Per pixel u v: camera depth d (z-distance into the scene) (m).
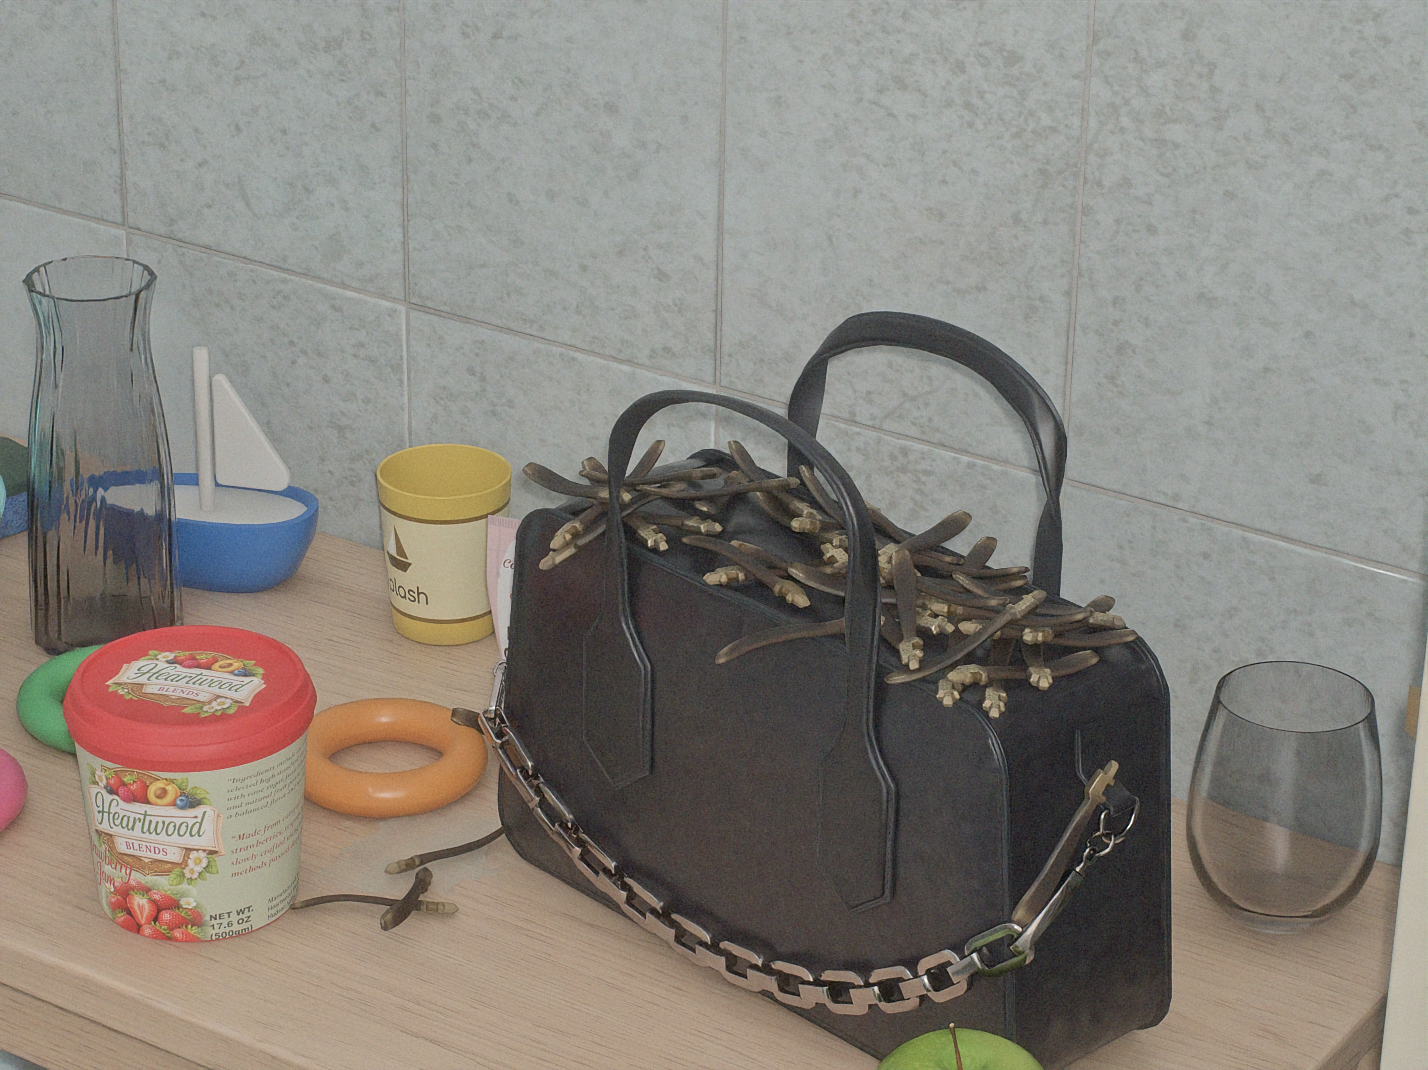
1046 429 1.579
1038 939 1.542
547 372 1.976
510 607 1.835
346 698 1.916
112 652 1.712
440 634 1.968
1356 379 1.704
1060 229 1.765
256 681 1.688
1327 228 1.686
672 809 1.658
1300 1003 1.661
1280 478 1.745
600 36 1.879
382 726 1.862
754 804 1.614
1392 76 1.642
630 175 1.899
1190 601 1.798
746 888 1.635
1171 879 1.760
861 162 1.816
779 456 1.908
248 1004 1.646
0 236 2.176
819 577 1.565
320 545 2.086
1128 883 1.576
